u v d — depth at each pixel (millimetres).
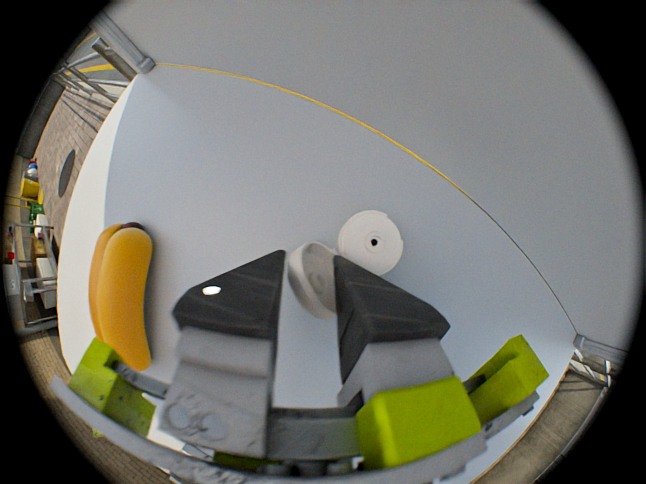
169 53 114
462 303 133
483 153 88
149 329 132
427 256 134
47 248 786
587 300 81
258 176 135
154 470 464
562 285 110
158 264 133
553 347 132
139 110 137
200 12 59
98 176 135
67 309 130
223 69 132
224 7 56
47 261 748
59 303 130
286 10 57
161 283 133
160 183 135
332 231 134
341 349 71
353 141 136
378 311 54
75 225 133
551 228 83
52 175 1006
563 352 131
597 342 84
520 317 133
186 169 135
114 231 103
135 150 135
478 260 134
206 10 57
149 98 137
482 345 132
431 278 134
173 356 131
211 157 135
